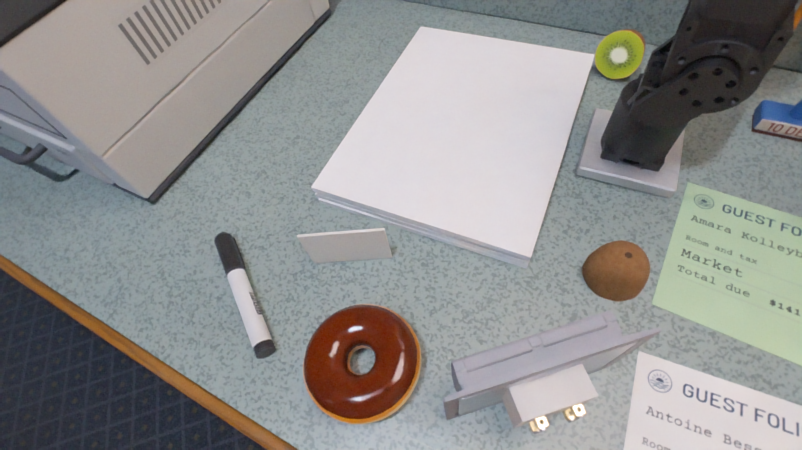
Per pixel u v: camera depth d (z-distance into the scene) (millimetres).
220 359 338
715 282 324
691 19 258
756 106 413
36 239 431
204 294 372
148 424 1210
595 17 482
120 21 340
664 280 330
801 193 357
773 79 430
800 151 379
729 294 318
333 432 300
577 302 330
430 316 338
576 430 283
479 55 466
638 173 371
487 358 239
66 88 323
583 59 444
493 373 236
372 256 366
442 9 564
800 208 350
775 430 268
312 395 289
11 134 472
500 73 447
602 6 469
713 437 270
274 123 481
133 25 351
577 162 402
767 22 241
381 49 532
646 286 330
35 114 346
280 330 346
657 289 327
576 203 378
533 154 383
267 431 306
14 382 1328
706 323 309
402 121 425
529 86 431
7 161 505
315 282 366
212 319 358
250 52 478
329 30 569
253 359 335
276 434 303
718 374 290
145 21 358
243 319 339
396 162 397
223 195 432
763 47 255
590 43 492
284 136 468
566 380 238
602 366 285
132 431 1204
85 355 1350
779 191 360
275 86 518
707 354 298
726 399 281
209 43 424
